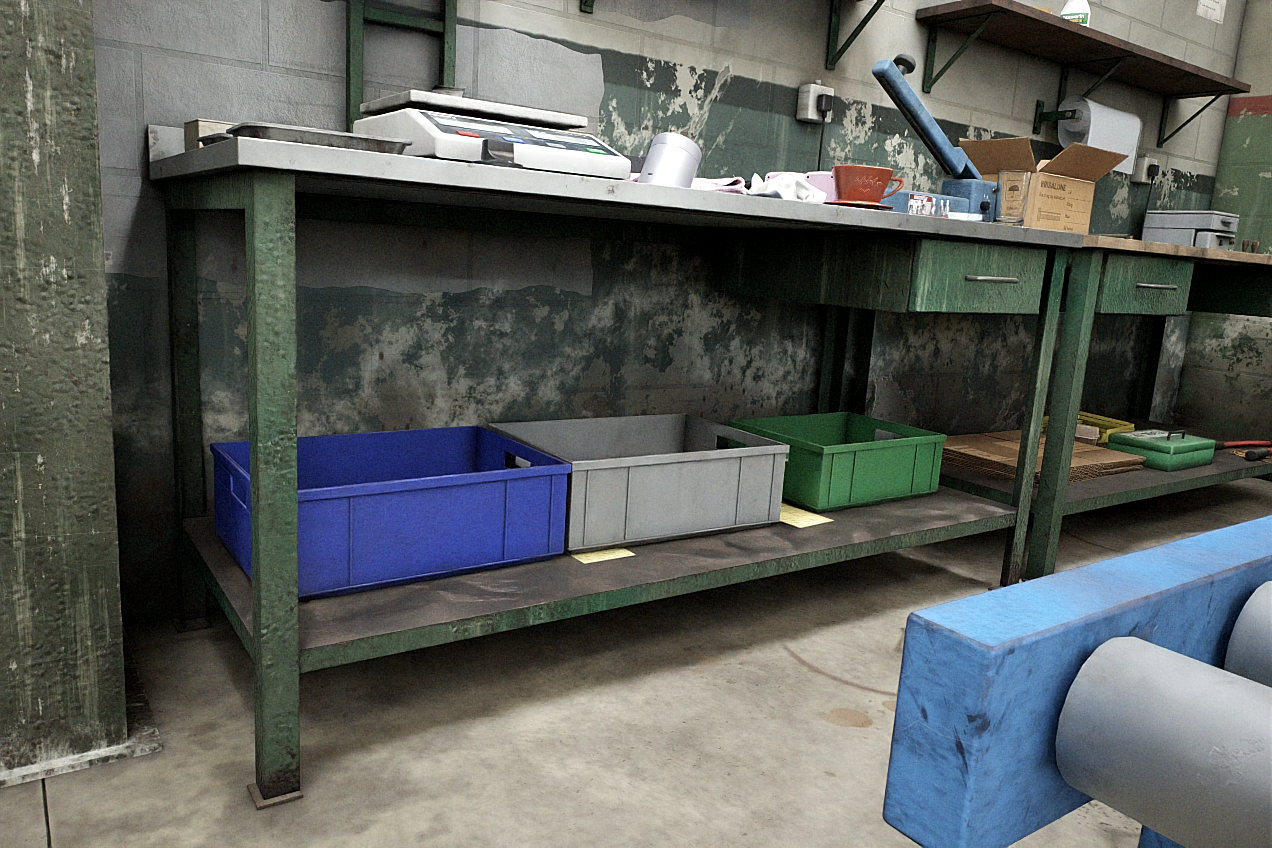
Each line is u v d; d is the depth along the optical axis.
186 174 1.264
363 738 1.336
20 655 1.170
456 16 1.747
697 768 1.313
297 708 1.171
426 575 1.406
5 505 1.130
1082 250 2.045
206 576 1.443
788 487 1.990
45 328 1.119
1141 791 0.248
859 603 1.992
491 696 1.483
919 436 2.179
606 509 1.588
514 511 1.478
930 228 1.668
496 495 1.453
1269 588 0.332
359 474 1.664
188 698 1.417
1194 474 2.592
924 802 0.270
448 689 1.497
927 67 2.560
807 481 1.941
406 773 1.256
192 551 1.541
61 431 1.149
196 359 1.609
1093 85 2.853
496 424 1.813
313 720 1.377
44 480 1.149
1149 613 0.299
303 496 1.267
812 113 2.300
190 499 1.647
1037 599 0.288
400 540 1.370
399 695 1.468
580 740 1.368
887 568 2.235
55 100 1.081
